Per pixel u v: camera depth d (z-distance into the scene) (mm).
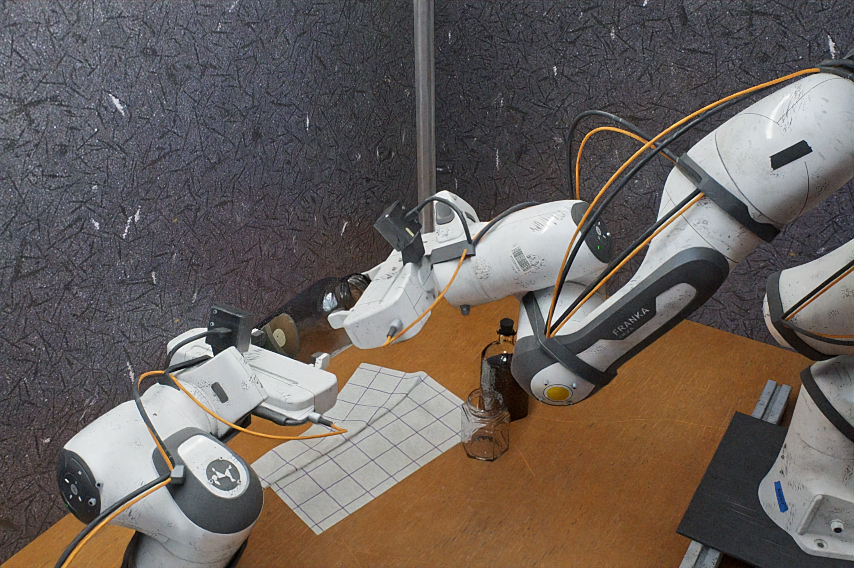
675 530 1196
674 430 1374
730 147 733
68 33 1020
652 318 792
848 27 1254
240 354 818
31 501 1175
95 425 748
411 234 913
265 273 1472
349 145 1576
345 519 1222
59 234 1090
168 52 1156
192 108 1222
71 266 1120
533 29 1539
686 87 1432
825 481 1075
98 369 1211
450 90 1703
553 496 1254
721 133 750
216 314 862
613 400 1441
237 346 855
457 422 1397
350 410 1426
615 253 1666
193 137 1239
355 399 1452
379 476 1293
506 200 1754
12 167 1008
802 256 1457
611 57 1481
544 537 1188
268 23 1304
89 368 1196
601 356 829
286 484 1282
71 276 1125
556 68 1550
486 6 1570
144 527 729
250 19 1270
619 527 1202
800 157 695
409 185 1802
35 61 994
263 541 1190
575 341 825
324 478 1292
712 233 750
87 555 1174
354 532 1201
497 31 1582
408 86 1689
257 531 1206
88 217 1121
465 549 1172
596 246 836
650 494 1255
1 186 1002
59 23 1007
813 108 686
